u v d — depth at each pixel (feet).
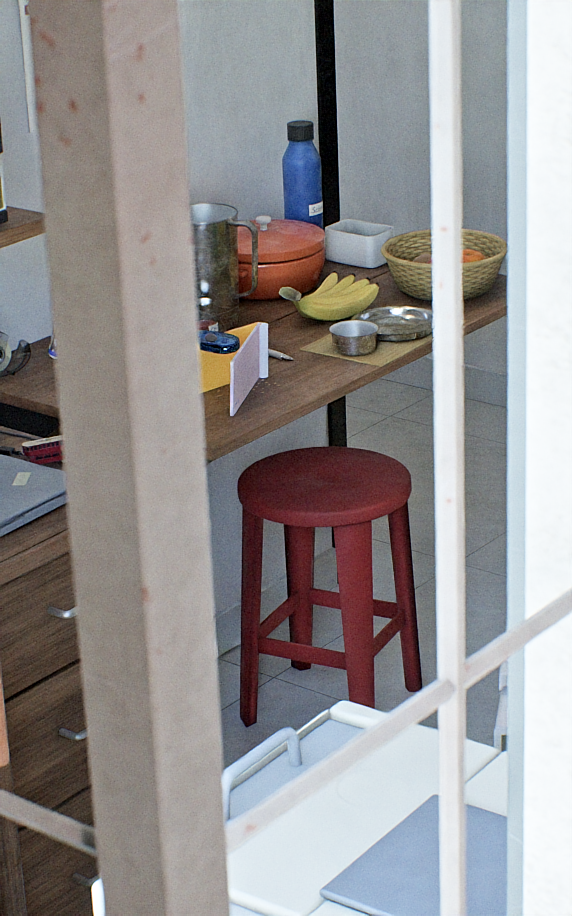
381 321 11.574
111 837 1.843
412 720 2.134
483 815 5.405
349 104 17.164
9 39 10.906
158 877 1.821
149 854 1.818
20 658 9.169
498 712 9.849
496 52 16.134
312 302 11.530
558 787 2.750
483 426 16.789
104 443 1.684
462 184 16.732
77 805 9.684
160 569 1.719
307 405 10.516
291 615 13.041
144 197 1.609
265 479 12.181
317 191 12.672
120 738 1.791
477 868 5.186
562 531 2.611
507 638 2.263
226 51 12.259
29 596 9.130
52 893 9.677
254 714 12.565
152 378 1.661
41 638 9.248
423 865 5.207
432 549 14.728
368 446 16.499
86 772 9.684
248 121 12.549
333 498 11.895
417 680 12.830
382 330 11.437
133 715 1.771
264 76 12.575
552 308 2.512
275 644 12.341
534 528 2.636
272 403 10.525
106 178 1.587
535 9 2.392
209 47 12.135
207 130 12.277
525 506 2.781
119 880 1.856
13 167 11.125
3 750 7.856
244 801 5.599
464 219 16.830
